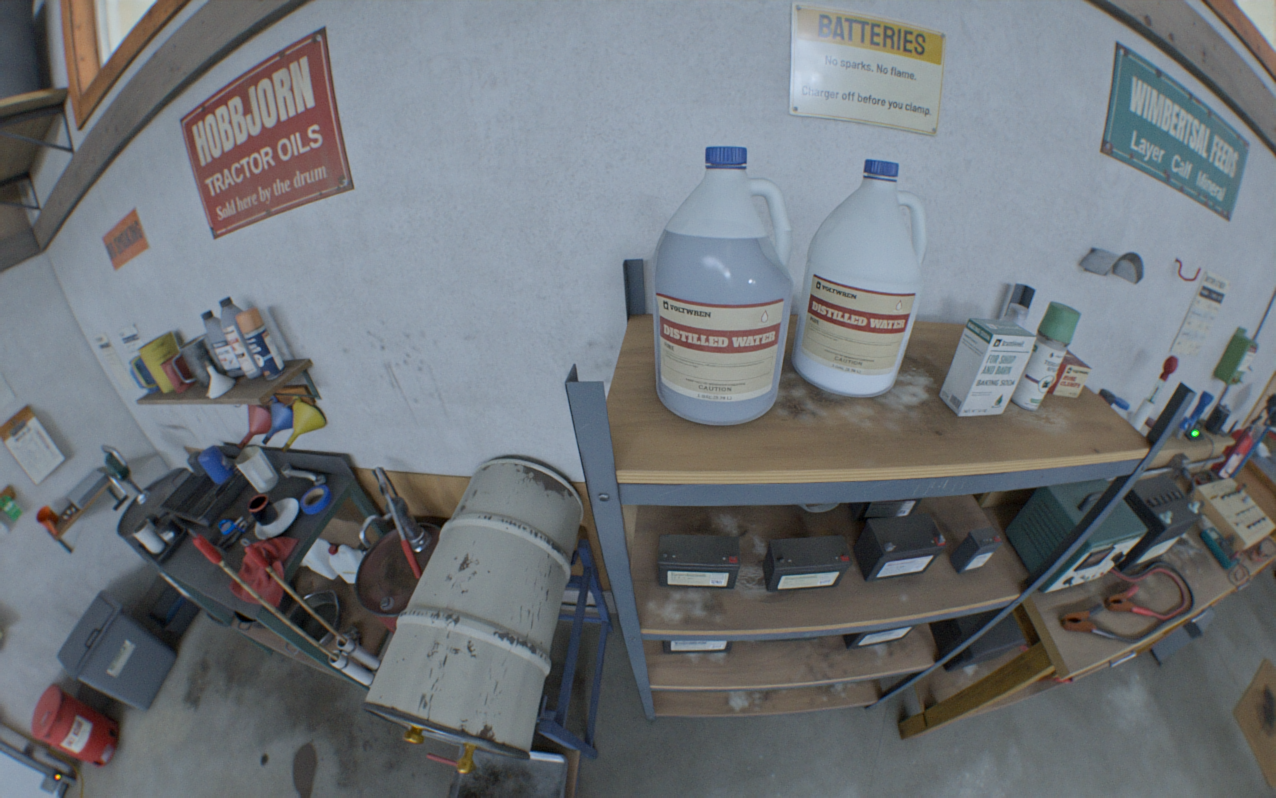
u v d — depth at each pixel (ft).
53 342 2.223
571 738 2.680
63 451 2.443
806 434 1.379
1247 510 1.611
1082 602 1.850
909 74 1.514
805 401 1.555
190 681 3.181
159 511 3.073
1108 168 1.490
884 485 1.255
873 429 1.380
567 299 2.532
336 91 1.649
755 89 1.706
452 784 2.437
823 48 1.515
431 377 2.977
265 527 2.955
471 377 2.955
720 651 3.048
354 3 1.321
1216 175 1.103
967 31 1.285
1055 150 1.550
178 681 3.089
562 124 1.875
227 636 4.035
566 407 3.077
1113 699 2.647
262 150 1.797
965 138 1.668
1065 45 1.128
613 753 3.580
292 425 3.315
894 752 3.198
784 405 1.538
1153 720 2.089
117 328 2.744
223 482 3.045
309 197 2.054
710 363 1.271
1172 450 2.193
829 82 1.623
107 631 2.243
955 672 3.317
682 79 1.706
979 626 2.316
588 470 1.260
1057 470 1.183
